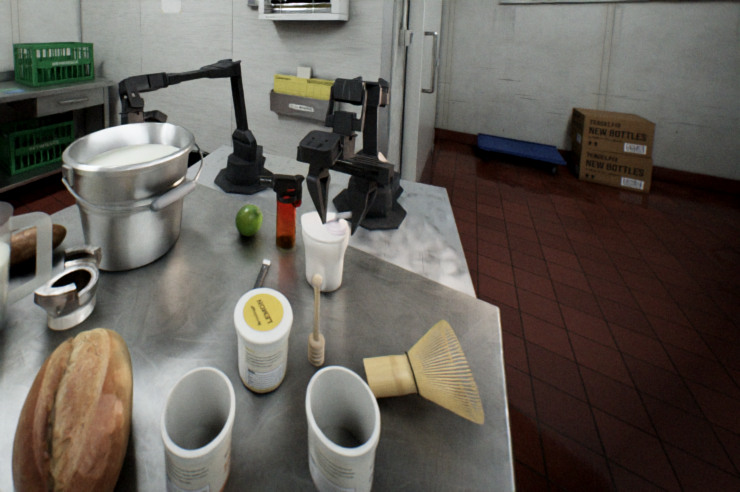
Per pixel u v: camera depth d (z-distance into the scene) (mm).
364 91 483
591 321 1348
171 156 518
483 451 303
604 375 1139
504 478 285
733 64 2382
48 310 404
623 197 2350
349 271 523
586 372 1148
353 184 940
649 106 2633
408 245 797
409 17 1664
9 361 377
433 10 1980
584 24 2822
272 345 340
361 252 567
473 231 1932
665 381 1122
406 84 1692
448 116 3469
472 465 293
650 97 2627
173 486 261
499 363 383
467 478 285
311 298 470
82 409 273
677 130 2556
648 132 2395
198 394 314
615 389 1095
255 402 340
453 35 3396
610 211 2166
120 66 2582
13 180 2078
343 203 965
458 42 3374
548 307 1413
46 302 395
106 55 2692
